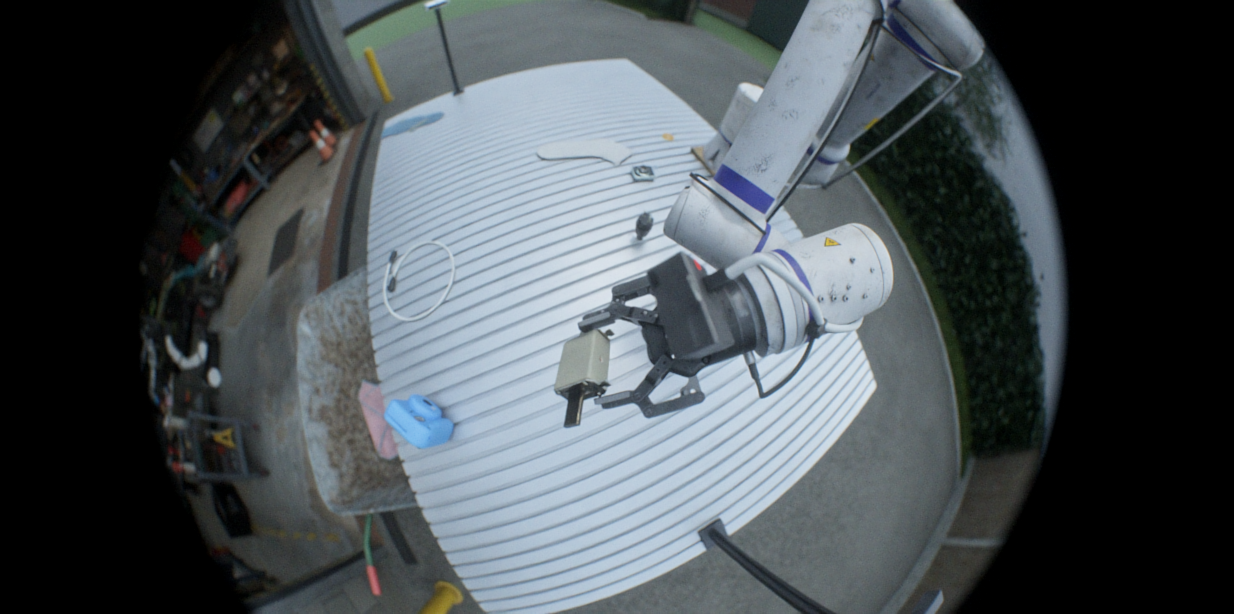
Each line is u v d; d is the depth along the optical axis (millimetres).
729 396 547
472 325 568
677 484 477
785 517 1091
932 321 1694
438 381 508
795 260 199
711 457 500
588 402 525
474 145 753
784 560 974
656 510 455
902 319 1669
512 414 503
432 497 419
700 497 468
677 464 492
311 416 601
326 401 700
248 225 1450
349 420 776
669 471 486
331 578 350
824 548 976
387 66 2823
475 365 528
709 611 858
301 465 879
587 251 637
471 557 380
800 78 176
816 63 154
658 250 659
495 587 361
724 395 547
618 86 944
